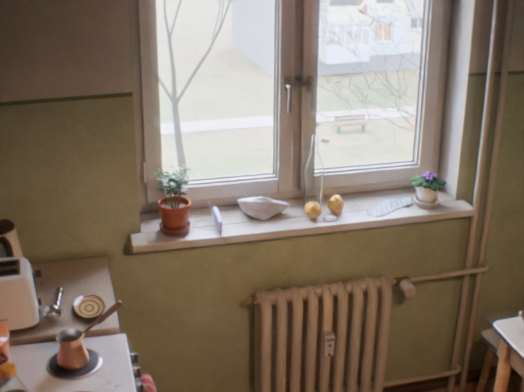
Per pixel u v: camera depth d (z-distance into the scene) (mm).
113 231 2770
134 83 2754
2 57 2444
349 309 3051
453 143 3048
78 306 2443
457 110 2989
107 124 2616
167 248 2738
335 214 2933
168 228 2771
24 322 2297
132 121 2634
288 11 2766
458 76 2952
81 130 2602
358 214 2951
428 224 3090
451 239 3147
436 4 2892
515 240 3234
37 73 2492
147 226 2847
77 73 2525
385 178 3125
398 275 3149
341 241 3019
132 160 2687
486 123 2911
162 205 2800
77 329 2188
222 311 3009
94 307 2441
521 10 2830
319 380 3053
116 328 2351
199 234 2787
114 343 2299
